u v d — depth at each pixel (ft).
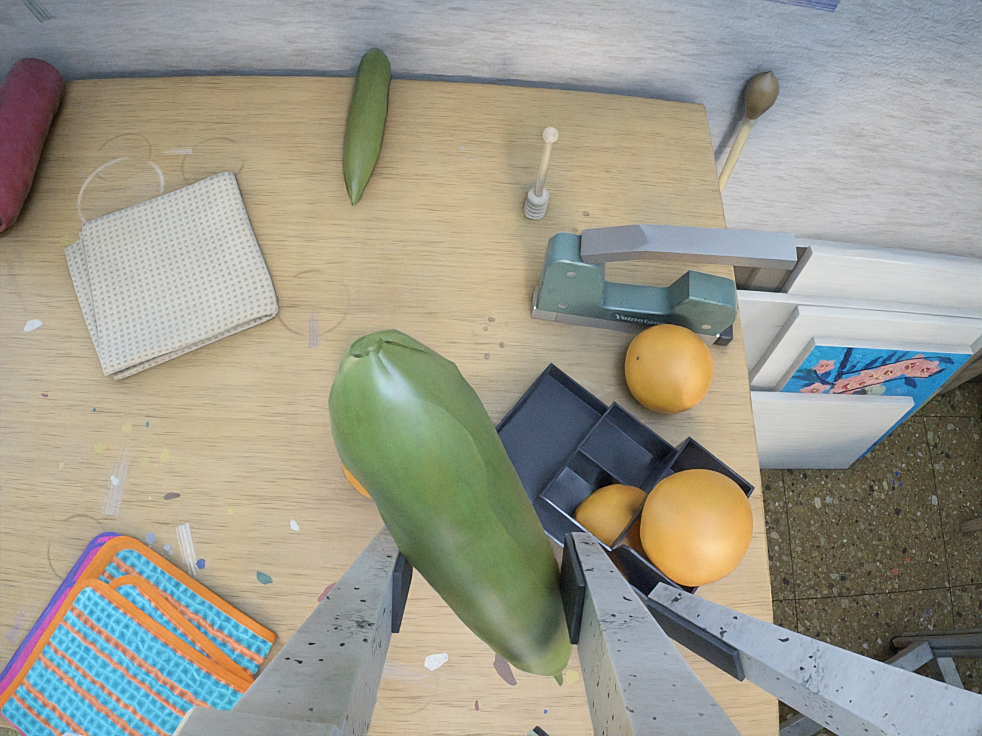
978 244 3.106
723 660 0.575
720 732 0.342
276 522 1.600
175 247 1.811
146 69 2.148
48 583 1.482
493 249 1.939
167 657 1.401
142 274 1.771
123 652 1.392
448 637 1.538
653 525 1.239
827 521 4.416
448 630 1.544
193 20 1.965
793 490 4.481
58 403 1.653
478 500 0.477
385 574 0.515
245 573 1.548
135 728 1.330
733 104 2.330
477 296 1.877
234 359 1.746
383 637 0.488
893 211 2.895
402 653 1.514
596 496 1.510
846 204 2.869
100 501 1.572
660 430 1.777
